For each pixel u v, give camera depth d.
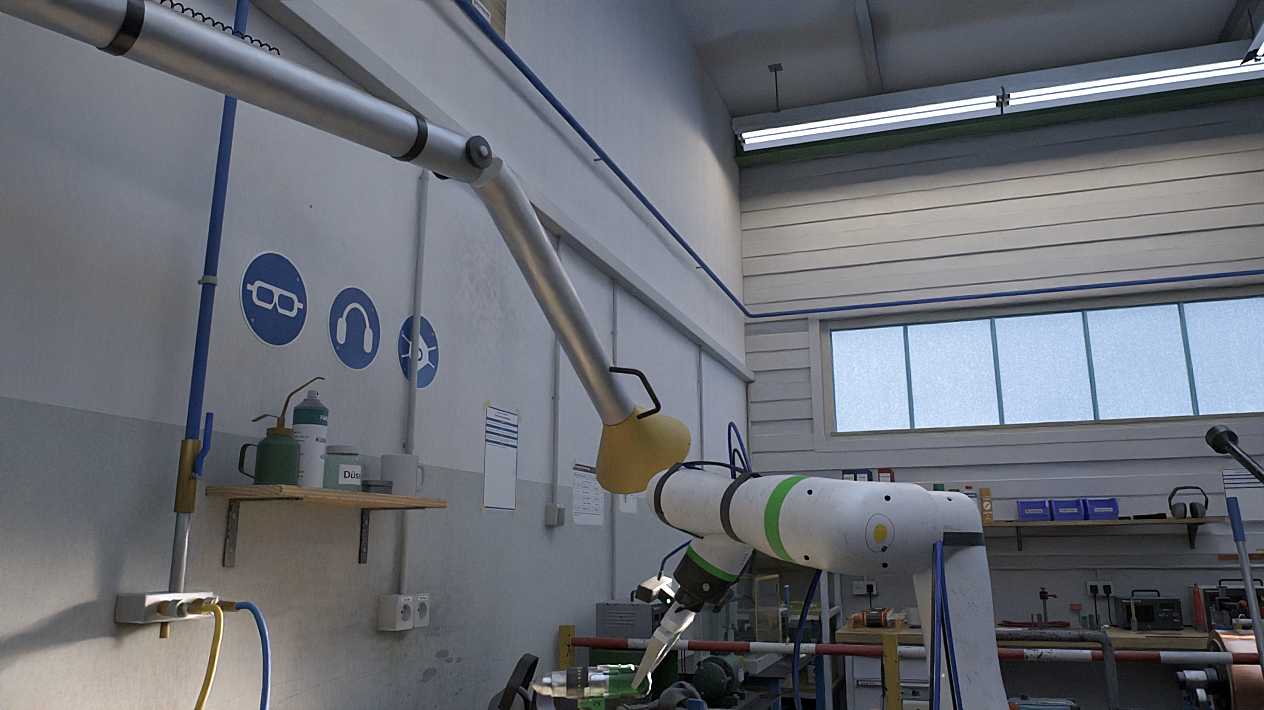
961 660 1.179
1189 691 2.798
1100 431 5.166
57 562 1.298
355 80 2.083
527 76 2.901
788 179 6.170
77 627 1.319
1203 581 4.833
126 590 1.405
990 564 5.209
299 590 1.780
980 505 5.298
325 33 1.905
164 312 1.521
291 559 1.766
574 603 3.042
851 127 5.337
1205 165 5.292
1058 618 5.029
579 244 3.224
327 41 1.920
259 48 1.387
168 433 1.509
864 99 5.275
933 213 5.793
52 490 1.300
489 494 2.545
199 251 1.606
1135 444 5.094
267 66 1.379
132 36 1.205
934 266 5.716
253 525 1.677
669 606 1.628
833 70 5.584
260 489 1.534
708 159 5.435
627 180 3.746
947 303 5.617
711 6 4.918
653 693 3.168
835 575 5.403
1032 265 5.500
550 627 2.850
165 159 1.548
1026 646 4.454
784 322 5.963
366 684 1.954
